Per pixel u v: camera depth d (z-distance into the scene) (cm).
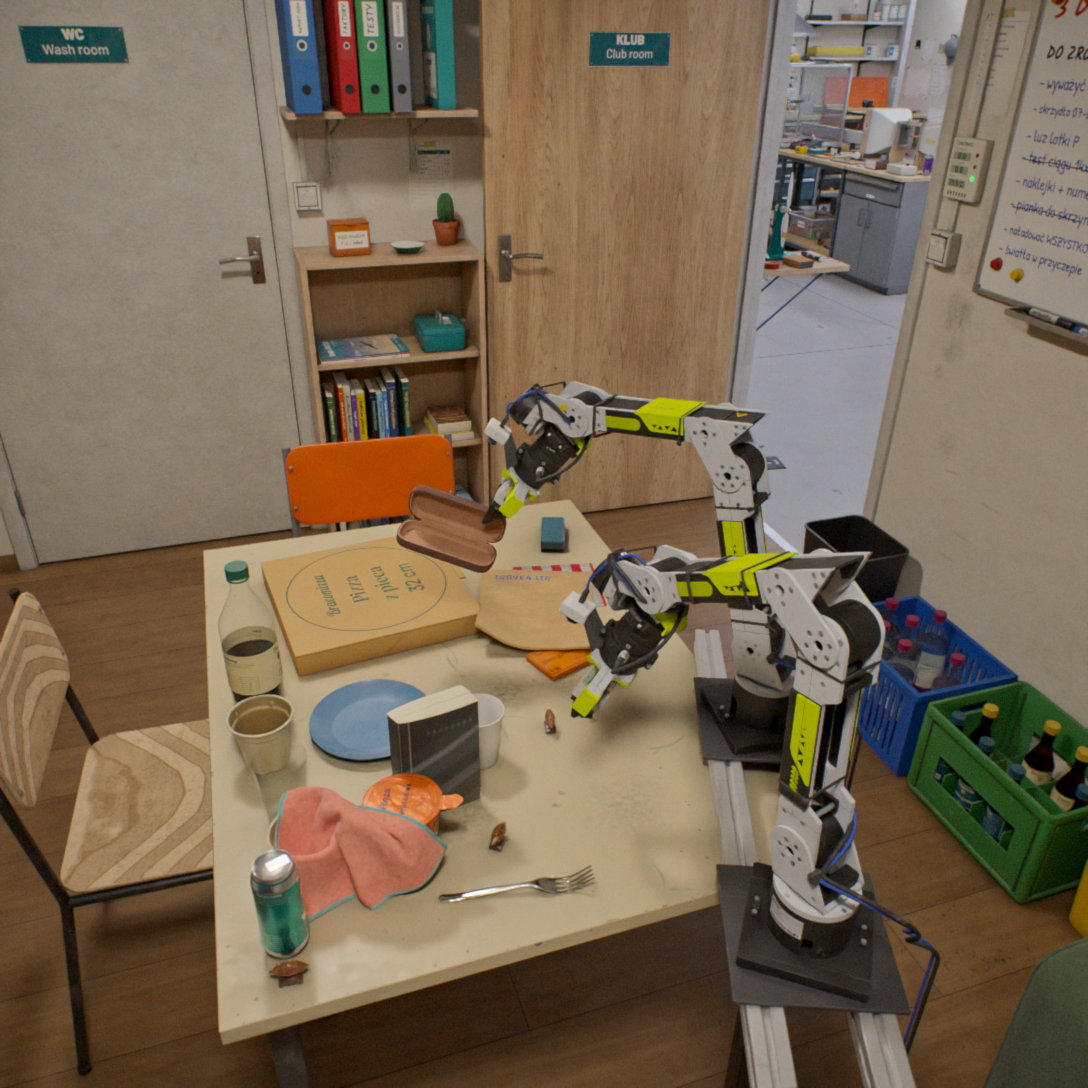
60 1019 179.9
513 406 138.9
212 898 205.0
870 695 247.1
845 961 101.5
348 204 303.9
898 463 269.8
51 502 319.1
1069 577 217.8
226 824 125.9
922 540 264.8
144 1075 170.6
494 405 333.8
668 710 147.9
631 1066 173.1
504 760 137.4
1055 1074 125.9
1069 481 213.8
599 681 113.6
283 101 284.0
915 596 266.5
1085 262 199.9
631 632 113.0
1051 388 214.7
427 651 160.9
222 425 325.3
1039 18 201.4
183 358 310.5
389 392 315.9
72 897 152.7
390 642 158.7
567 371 335.6
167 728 186.9
